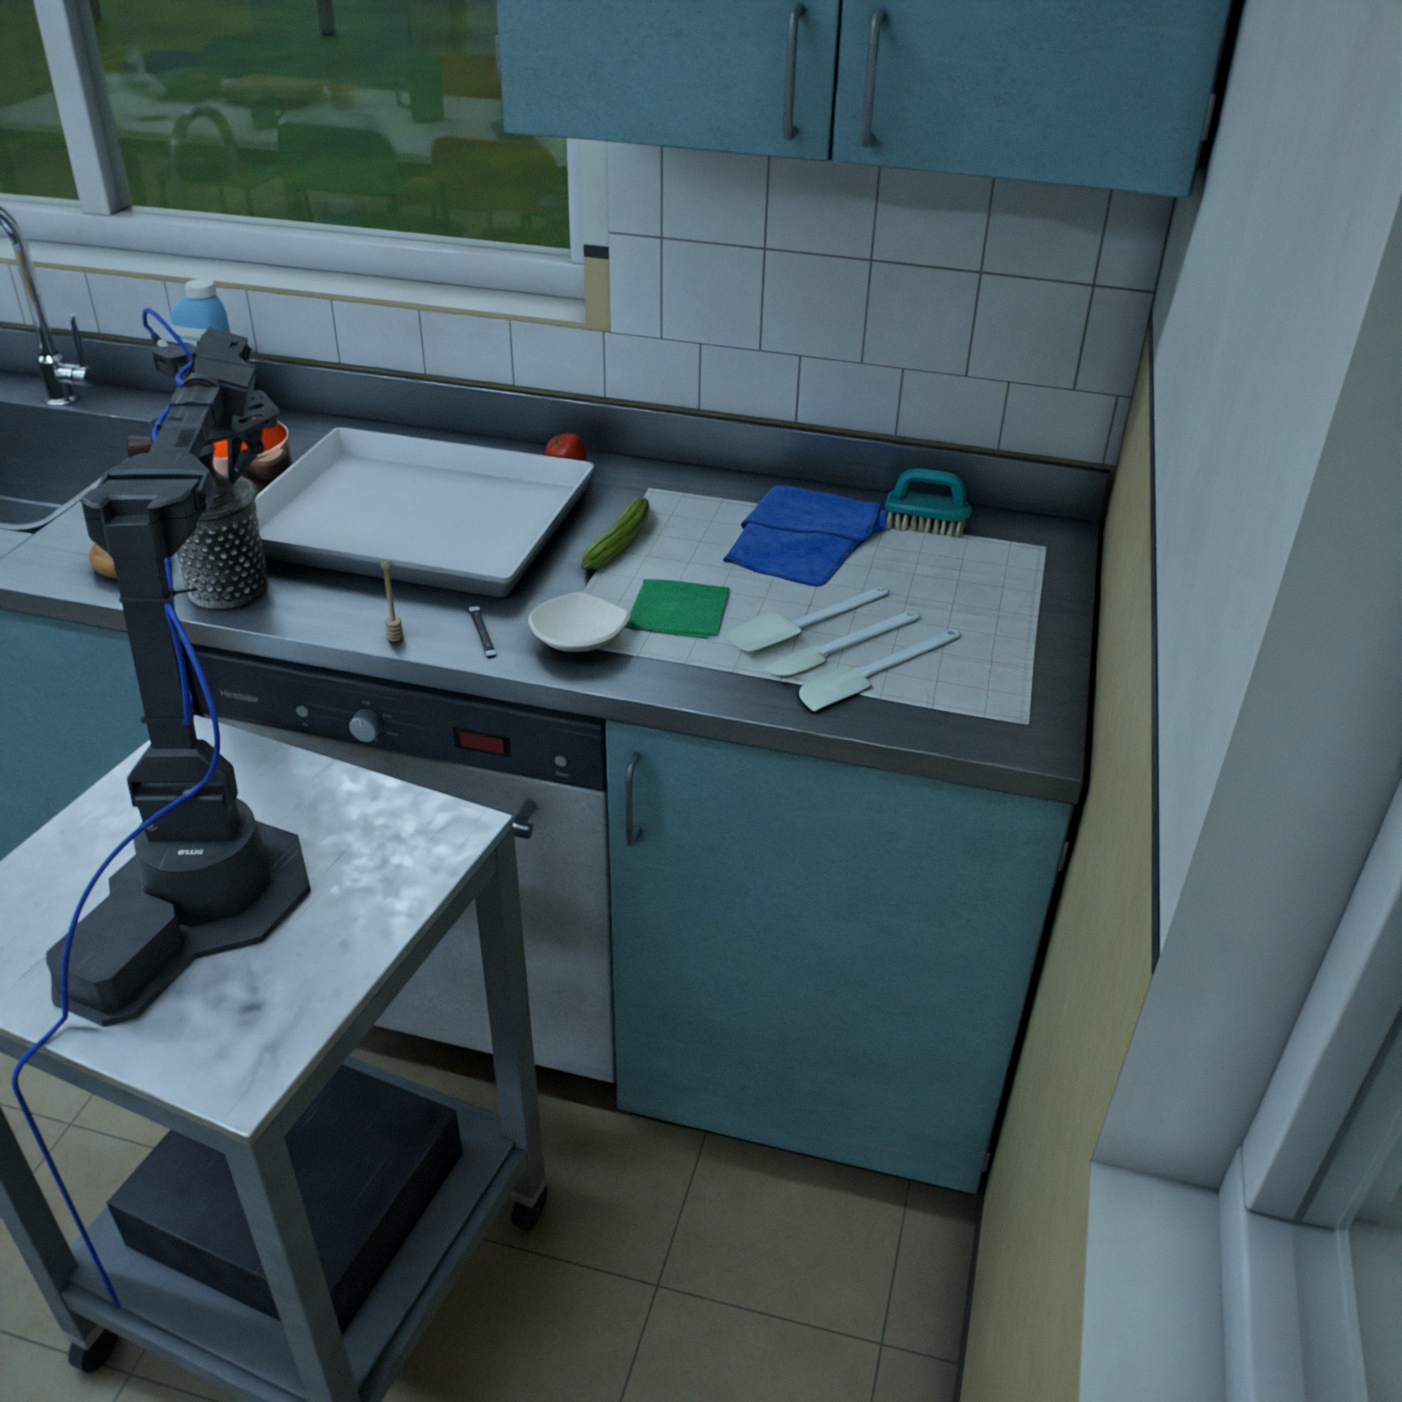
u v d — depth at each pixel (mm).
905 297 1845
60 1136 2109
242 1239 1631
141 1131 2122
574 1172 2083
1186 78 1297
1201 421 1080
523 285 2084
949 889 1620
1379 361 598
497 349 2056
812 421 1988
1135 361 1812
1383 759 714
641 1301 1914
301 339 2136
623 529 1828
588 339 2006
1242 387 898
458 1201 1794
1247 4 1235
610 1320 1890
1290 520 673
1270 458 755
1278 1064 854
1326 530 650
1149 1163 949
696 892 1737
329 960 1361
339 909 1419
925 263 1810
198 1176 1700
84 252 2223
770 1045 1875
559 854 1824
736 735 1561
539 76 1460
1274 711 715
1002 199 1736
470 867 1476
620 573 1800
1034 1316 1113
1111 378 1834
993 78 1343
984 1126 1856
